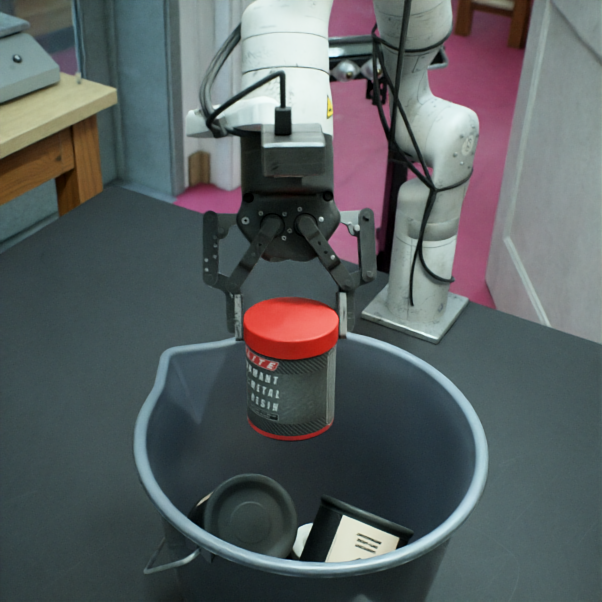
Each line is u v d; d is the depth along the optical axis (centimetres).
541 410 129.2
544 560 107.7
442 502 90.7
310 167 63.1
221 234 76.3
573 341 142.6
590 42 210.1
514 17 471.1
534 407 129.6
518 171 264.8
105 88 184.1
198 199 335.5
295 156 62.7
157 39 305.9
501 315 147.5
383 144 379.0
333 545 82.7
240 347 94.3
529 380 134.4
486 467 80.6
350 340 95.2
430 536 74.0
